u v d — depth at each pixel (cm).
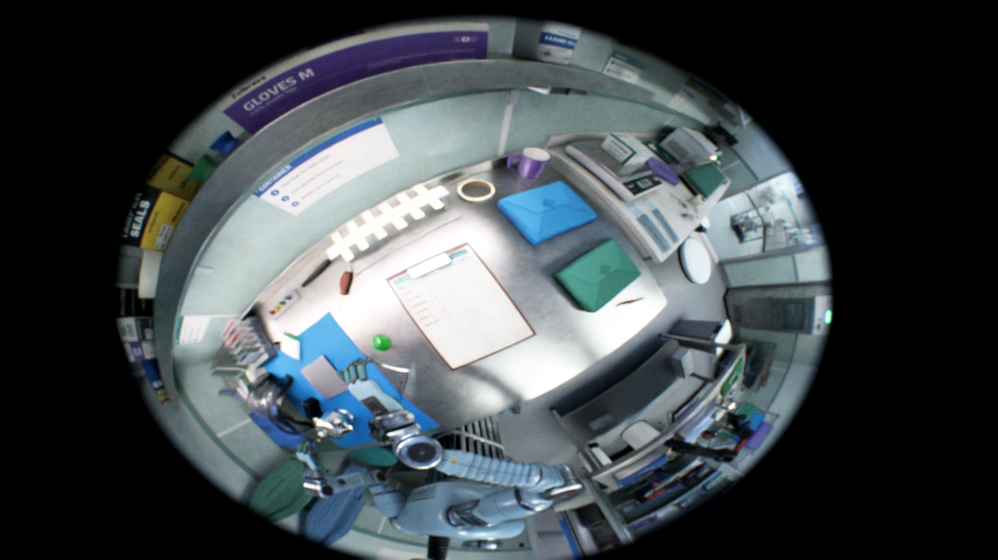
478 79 5.6
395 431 19.5
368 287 43.6
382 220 34.5
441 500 22.8
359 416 41.5
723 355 129.1
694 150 32.5
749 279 90.4
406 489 69.2
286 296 40.3
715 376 125.8
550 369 42.6
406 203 34.6
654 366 110.6
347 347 42.6
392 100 6.0
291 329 43.0
